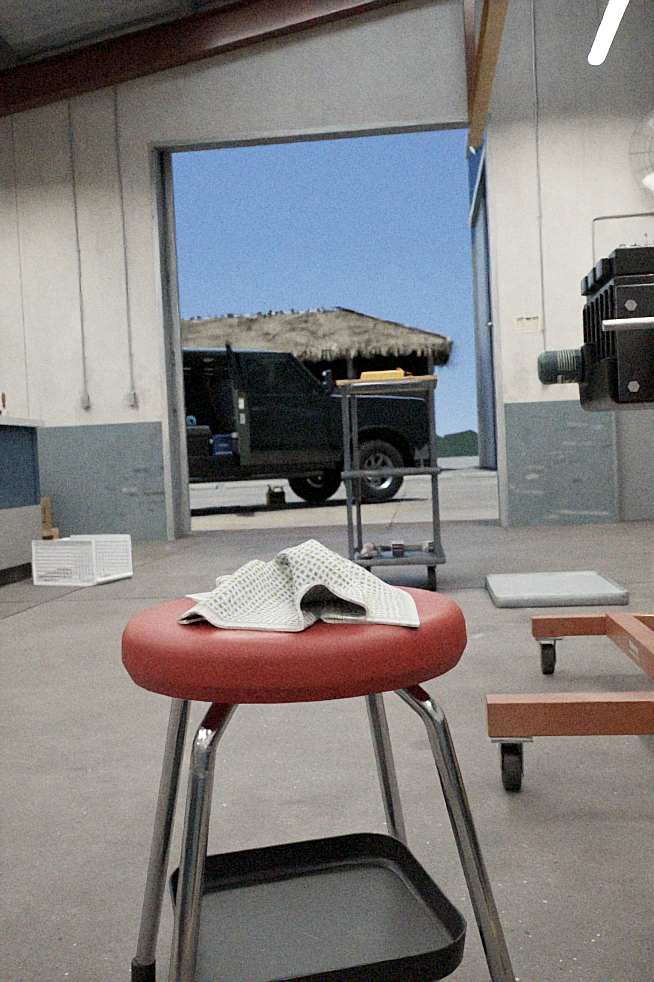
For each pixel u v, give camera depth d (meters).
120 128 7.386
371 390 4.293
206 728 0.774
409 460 12.780
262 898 0.976
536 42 7.020
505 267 7.115
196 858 0.750
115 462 7.502
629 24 6.944
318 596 0.815
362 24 7.152
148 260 7.407
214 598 0.796
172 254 7.587
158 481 7.471
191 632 0.777
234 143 7.349
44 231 7.488
